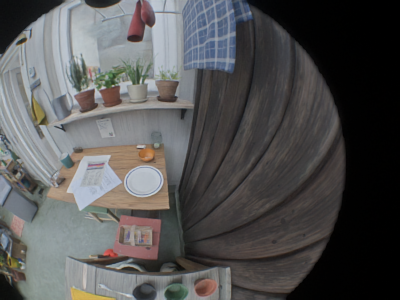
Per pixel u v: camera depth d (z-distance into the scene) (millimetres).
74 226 980
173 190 1282
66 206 1160
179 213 1061
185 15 110
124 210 1171
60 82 447
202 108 445
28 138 917
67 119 487
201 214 504
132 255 520
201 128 500
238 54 126
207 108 411
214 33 82
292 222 64
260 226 140
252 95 152
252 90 146
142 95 474
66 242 813
